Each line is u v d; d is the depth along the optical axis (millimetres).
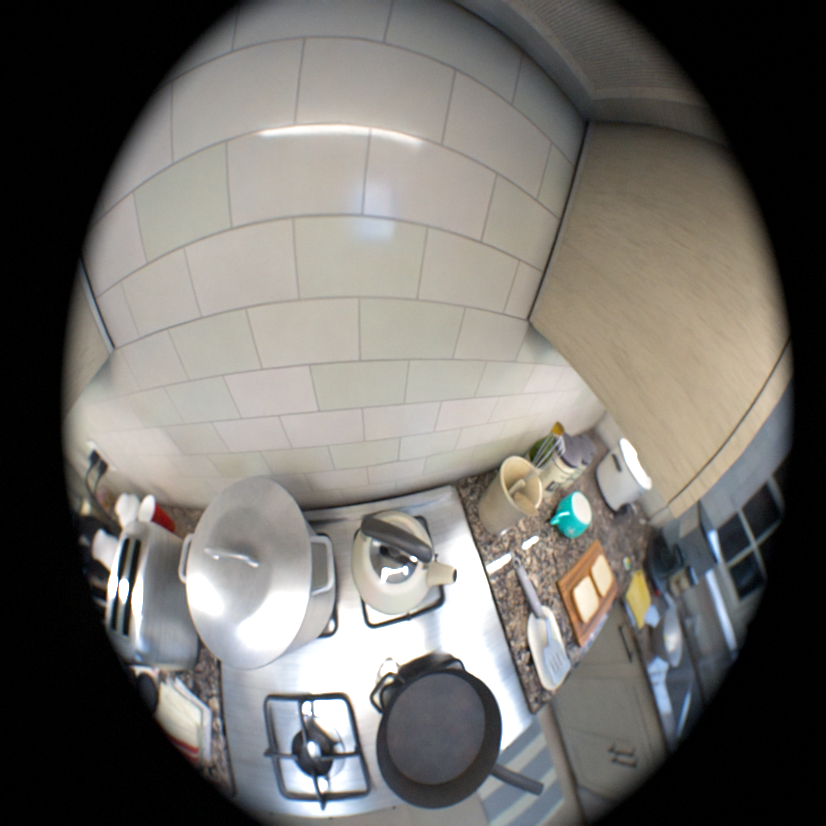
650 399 126
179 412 164
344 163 119
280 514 231
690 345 77
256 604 141
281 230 132
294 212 128
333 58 52
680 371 91
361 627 318
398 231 177
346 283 192
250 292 149
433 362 301
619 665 290
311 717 156
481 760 125
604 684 310
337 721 170
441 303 245
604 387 185
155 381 117
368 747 148
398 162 133
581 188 157
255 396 222
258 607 140
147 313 75
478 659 306
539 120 115
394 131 113
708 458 60
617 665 298
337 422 309
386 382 295
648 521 586
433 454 466
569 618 348
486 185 165
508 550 486
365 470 418
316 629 225
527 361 373
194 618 85
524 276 252
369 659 277
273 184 103
